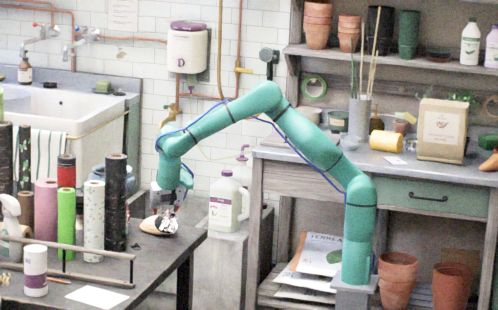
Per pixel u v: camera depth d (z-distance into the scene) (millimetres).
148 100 5741
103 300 3293
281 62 5502
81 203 3844
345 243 3669
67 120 5138
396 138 4991
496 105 5233
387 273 5067
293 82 5448
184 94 5631
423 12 5266
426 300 5294
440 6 5238
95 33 5707
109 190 3608
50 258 3588
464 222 5451
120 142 5611
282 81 5524
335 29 5400
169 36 5504
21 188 3833
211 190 5268
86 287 3378
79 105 5658
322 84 5396
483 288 4855
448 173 4771
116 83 5741
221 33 5417
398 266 5040
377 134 5034
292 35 5394
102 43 5736
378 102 5428
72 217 3547
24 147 3794
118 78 5732
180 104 5699
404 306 5135
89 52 5768
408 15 5099
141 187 5868
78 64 5801
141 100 5763
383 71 5385
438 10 5245
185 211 5792
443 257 5302
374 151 5046
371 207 3612
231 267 5241
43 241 3439
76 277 3426
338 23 5229
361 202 3605
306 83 5418
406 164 4872
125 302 3288
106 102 5614
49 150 5117
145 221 3865
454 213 4825
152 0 5608
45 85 5740
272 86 3545
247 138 5644
